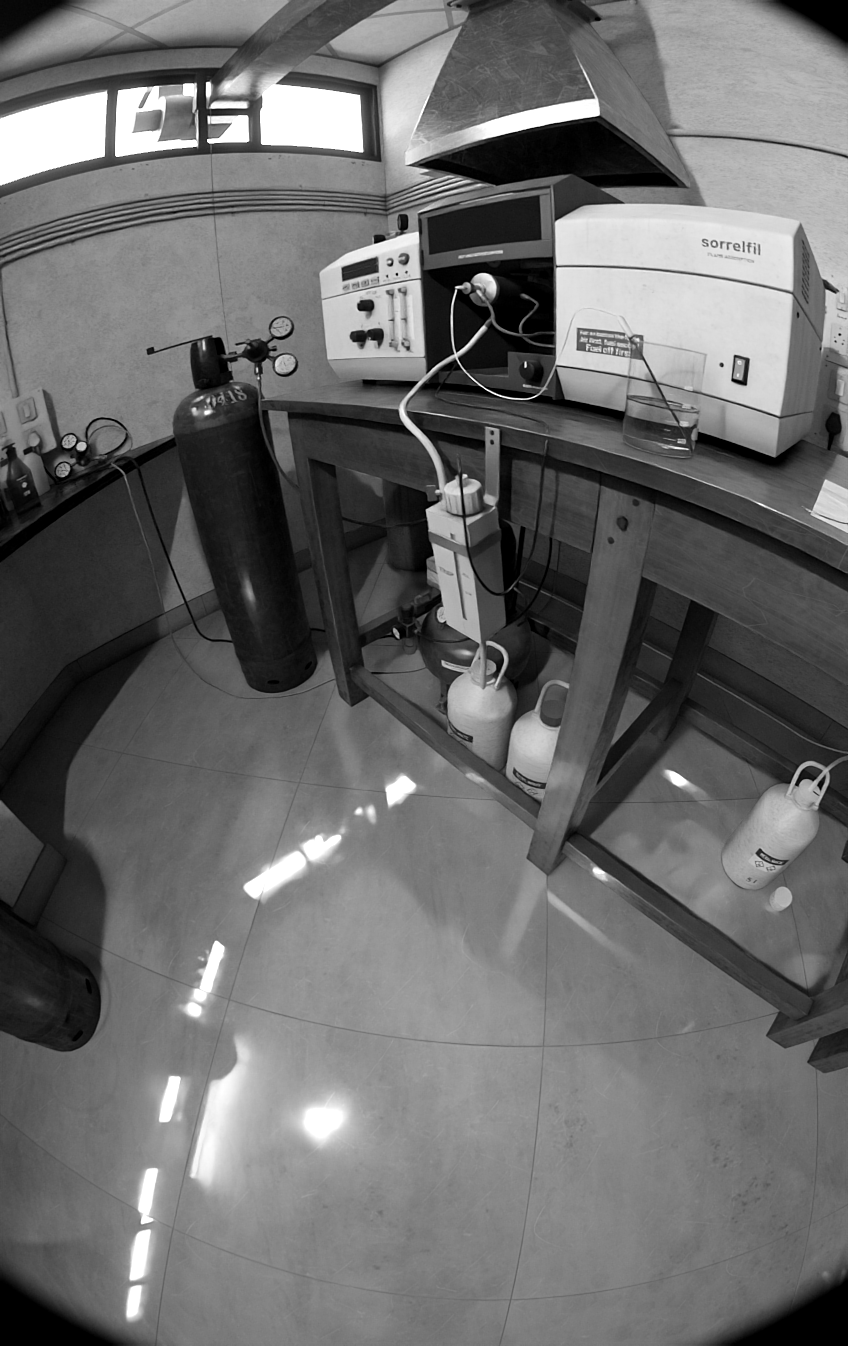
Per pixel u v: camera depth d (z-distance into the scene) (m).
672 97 0.440
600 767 0.775
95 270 0.894
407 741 1.319
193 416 0.937
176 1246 0.261
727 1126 0.442
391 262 0.643
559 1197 0.410
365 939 0.884
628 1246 0.278
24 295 0.772
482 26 0.233
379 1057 0.679
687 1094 0.529
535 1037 0.693
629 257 0.385
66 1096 0.484
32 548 1.243
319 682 1.528
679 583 0.456
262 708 1.444
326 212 1.264
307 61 0.677
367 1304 0.216
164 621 1.757
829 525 0.299
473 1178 0.466
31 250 0.677
